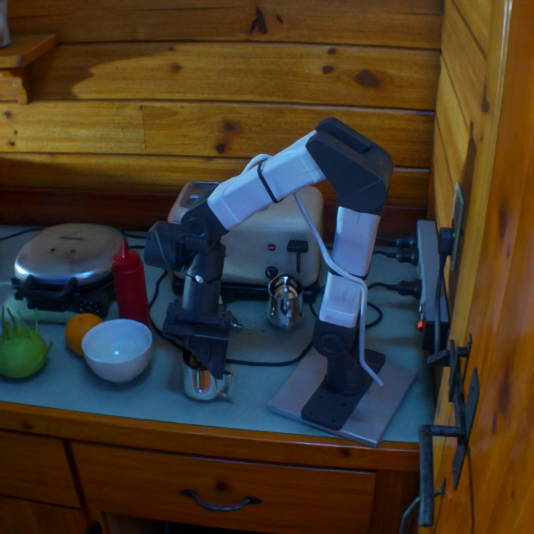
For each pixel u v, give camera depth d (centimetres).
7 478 126.7
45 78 149.3
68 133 155.9
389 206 153.0
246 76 143.8
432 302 109.7
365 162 93.4
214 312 111.8
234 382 120.4
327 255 101.0
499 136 64.1
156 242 110.0
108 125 153.6
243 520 122.5
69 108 152.6
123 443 113.8
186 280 110.7
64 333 132.1
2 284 146.6
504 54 61.9
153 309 138.6
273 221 131.1
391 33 134.9
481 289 70.1
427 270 117.6
